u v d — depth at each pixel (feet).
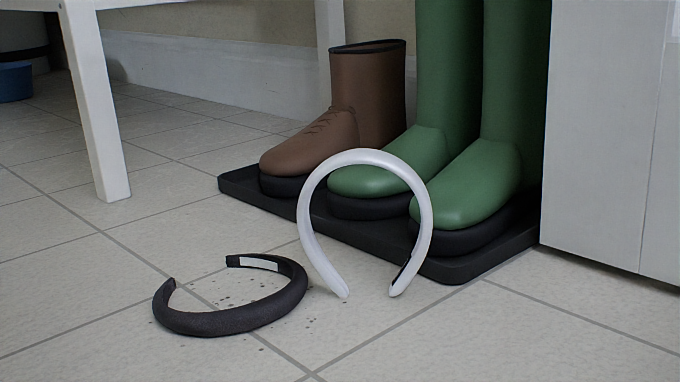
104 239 2.760
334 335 1.931
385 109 3.364
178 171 3.629
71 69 3.025
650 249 2.016
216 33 5.252
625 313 1.943
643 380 1.645
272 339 1.933
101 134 3.084
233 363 1.830
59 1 2.890
